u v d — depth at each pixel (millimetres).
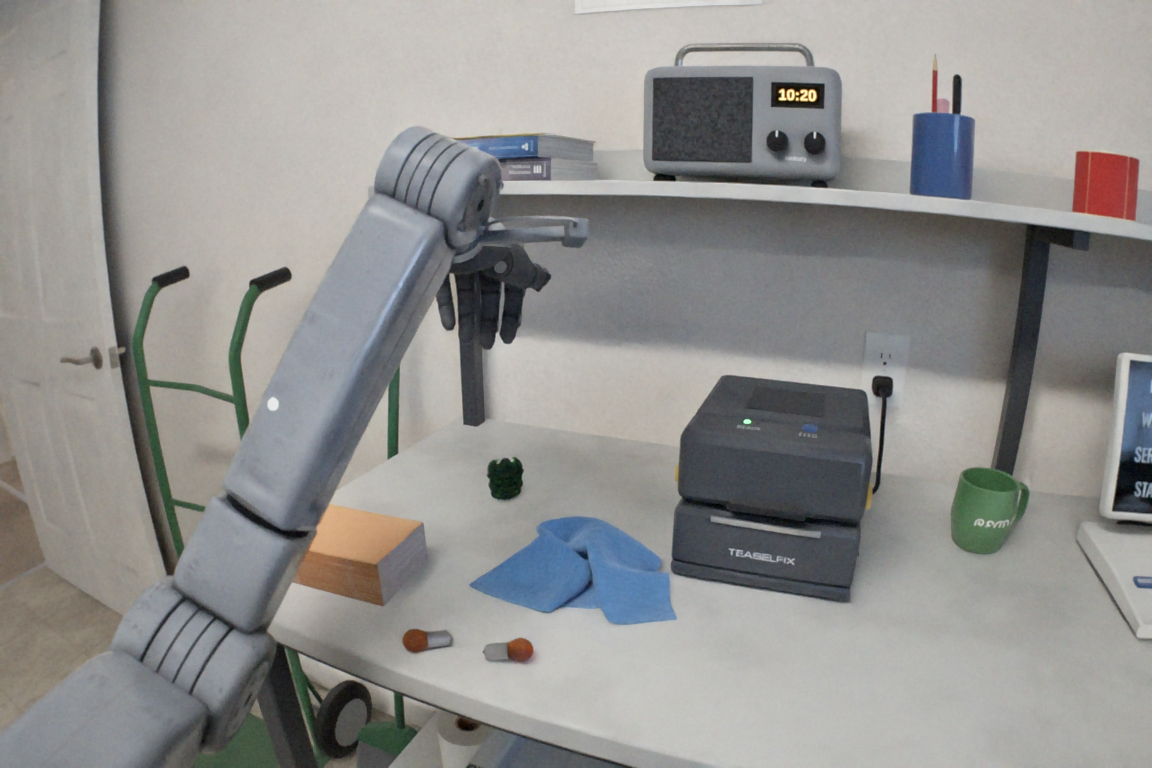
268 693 727
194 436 1619
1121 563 632
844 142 904
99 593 1880
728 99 793
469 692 546
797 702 530
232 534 451
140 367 1271
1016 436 858
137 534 1649
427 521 847
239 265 1393
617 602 663
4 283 1656
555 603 664
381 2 1102
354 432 507
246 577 446
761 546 682
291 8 1175
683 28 940
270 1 1189
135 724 322
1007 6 760
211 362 1513
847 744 477
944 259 895
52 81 1340
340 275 481
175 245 1465
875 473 992
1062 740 440
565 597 671
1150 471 657
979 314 895
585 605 673
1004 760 434
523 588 696
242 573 446
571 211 1084
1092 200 654
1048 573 689
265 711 744
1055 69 760
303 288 1336
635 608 664
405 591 692
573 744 515
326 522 730
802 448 646
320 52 1176
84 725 295
